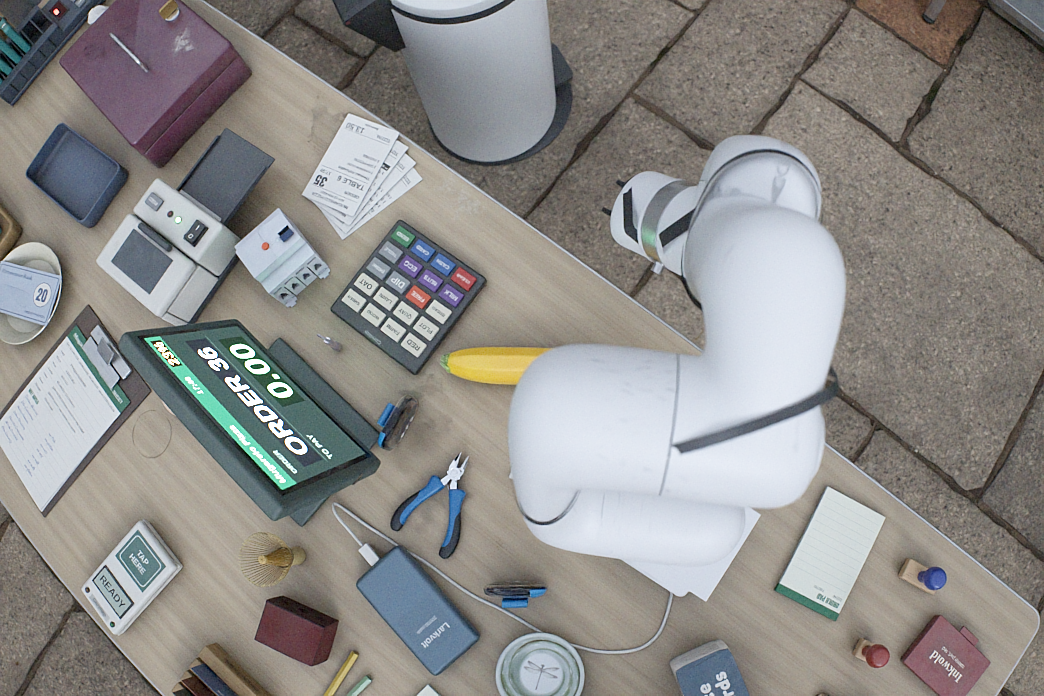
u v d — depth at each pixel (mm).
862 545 804
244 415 720
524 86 1498
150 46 941
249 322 923
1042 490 1500
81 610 1603
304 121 981
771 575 813
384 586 819
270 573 790
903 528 811
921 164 1695
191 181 919
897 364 1592
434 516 855
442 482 853
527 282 908
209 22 1036
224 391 730
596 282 902
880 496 822
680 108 1764
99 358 920
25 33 1041
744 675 790
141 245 865
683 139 1745
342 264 931
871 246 1655
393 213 941
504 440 869
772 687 784
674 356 413
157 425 903
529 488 444
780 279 367
